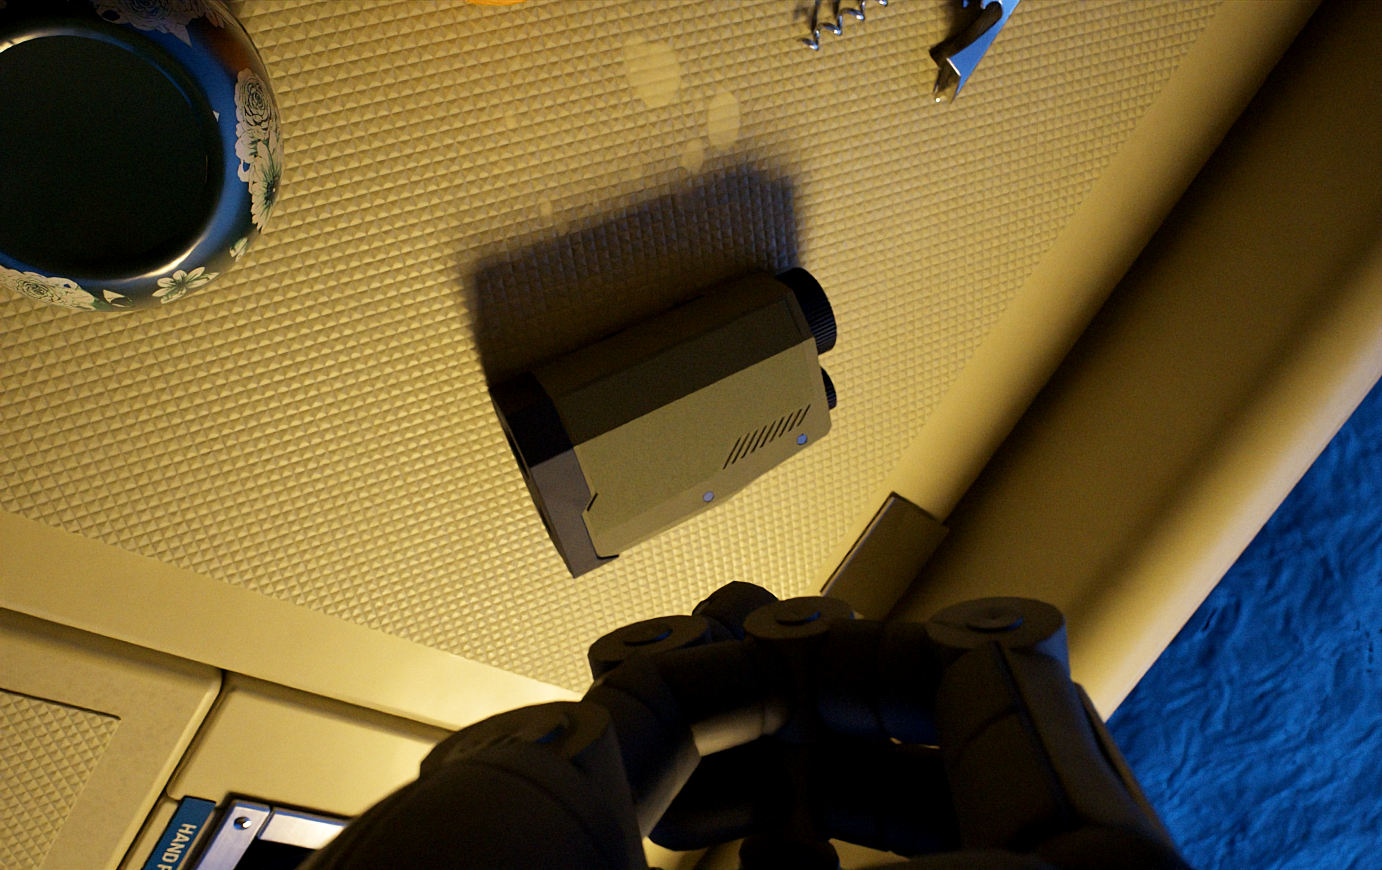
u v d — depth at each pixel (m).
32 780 0.373
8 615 0.351
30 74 0.207
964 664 0.116
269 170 0.241
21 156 0.213
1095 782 0.090
